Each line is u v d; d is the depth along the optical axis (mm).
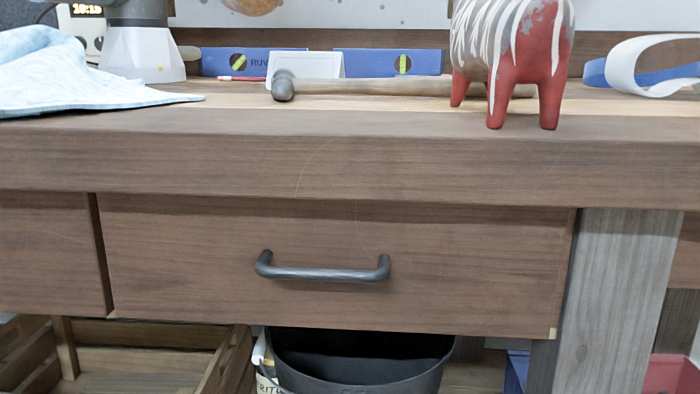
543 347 466
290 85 498
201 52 860
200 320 431
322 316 421
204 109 442
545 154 323
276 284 414
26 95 378
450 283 402
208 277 417
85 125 351
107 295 439
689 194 325
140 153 344
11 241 420
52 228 413
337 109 455
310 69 631
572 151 322
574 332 419
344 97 554
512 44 324
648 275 398
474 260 394
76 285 429
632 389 432
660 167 321
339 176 339
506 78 334
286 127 351
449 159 329
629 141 318
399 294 409
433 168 332
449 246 392
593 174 325
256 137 334
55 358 952
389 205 385
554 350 437
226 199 393
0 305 442
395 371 866
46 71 438
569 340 422
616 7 926
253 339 1139
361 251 399
